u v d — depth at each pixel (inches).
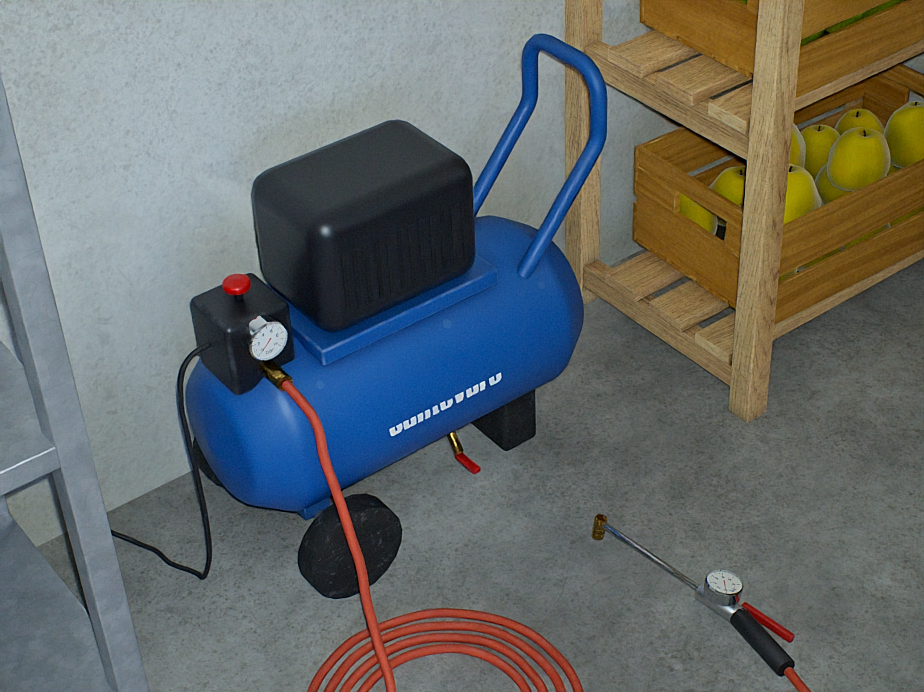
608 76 90.80
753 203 84.72
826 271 94.14
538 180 97.97
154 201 81.49
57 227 78.73
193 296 85.95
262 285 77.87
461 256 80.38
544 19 91.91
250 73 81.34
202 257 85.06
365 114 87.20
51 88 74.93
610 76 90.65
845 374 96.17
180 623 82.74
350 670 79.81
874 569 83.65
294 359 78.73
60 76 74.91
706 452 91.27
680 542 85.78
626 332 100.28
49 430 63.32
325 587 81.95
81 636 75.95
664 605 82.31
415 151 78.65
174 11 76.96
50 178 77.18
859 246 94.84
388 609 82.89
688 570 84.15
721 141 85.12
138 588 84.81
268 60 81.63
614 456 91.33
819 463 90.16
